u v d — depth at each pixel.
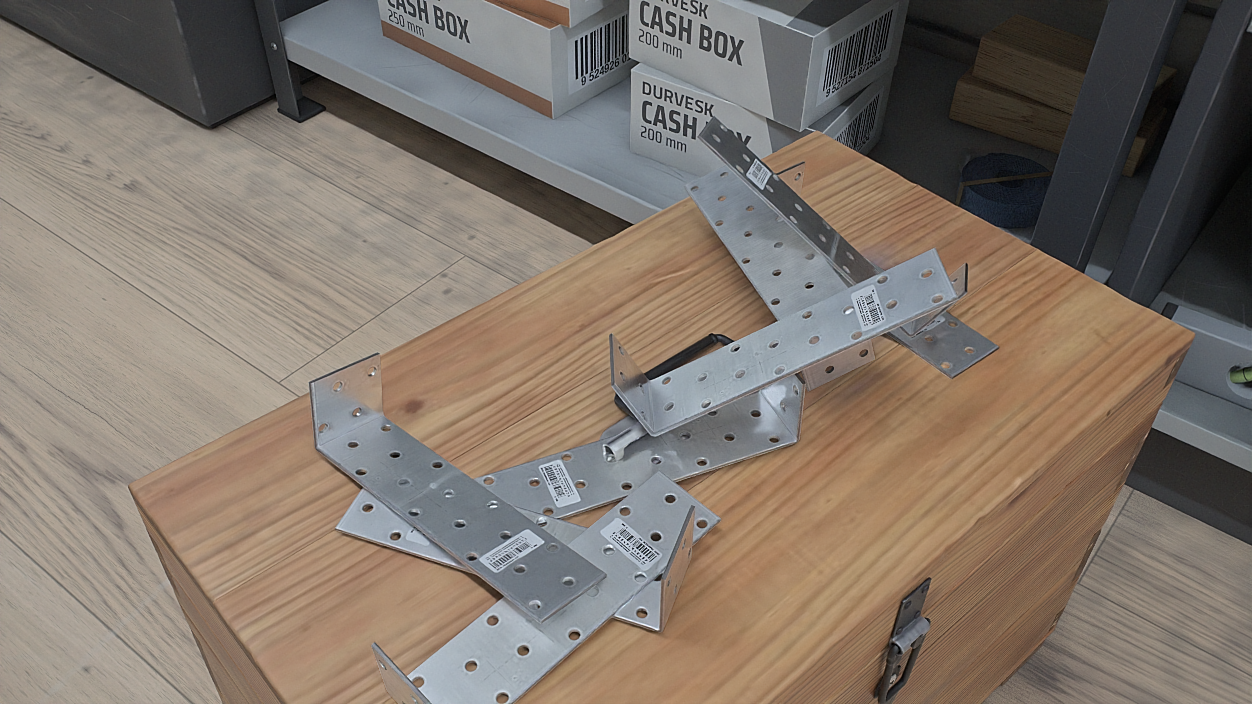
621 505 0.523
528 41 1.124
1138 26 0.686
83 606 0.849
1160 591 0.874
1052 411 0.589
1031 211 1.022
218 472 0.549
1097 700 0.804
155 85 1.345
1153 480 0.932
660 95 1.058
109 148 1.306
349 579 0.504
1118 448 0.657
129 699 0.793
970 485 0.550
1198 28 1.116
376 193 1.250
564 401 0.588
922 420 0.582
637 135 1.103
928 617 0.567
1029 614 0.740
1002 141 1.144
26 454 0.960
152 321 1.087
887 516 0.535
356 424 0.564
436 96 1.192
